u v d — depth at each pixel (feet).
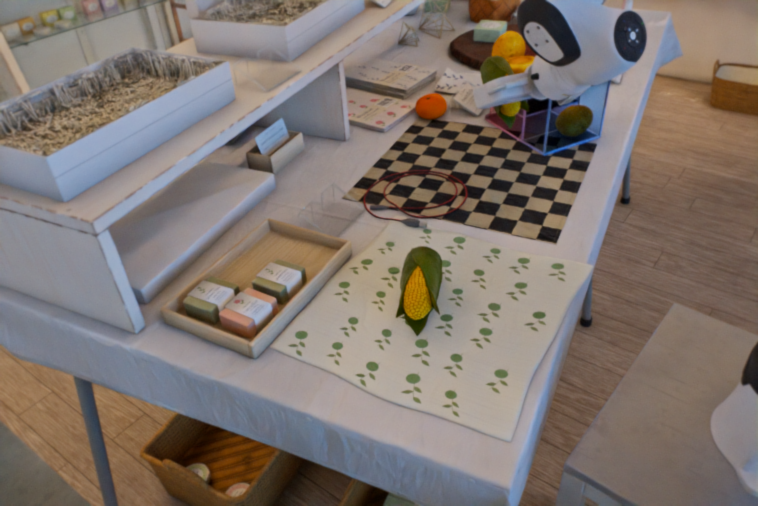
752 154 8.598
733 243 7.016
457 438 2.331
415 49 5.829
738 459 2.435
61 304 3.044
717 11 9.984
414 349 2.707
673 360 2.931
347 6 4.446
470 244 3.299
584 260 3.145
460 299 2.953
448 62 5.506
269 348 2.765
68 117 3.164
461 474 2.232
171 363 2.732
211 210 3.539
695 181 8.116
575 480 2.537
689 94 10.300
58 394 5.749
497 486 2.178
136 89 3.351
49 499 1.994
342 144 4.331
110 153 2.771
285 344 2.772
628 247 7.062
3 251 2.990
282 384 2.591
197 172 3.912
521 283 3.021
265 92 3.494
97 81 3.398
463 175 3.891
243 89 3.548
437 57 5.626
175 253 3.219
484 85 3.371
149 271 3.107
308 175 4.008
